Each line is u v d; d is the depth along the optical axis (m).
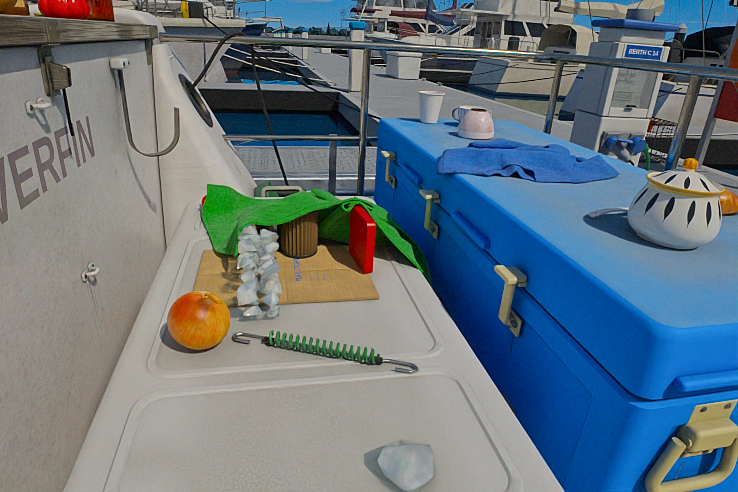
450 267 0.962
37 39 0.565
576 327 0.556
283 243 0.888
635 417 0.476
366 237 0.805
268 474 0.453
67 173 0.683
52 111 0.637
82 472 0.443
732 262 0.580
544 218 0.694
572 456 0.576
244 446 0.483
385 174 1.467
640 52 1.932
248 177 1.557
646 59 1.951
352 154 3.562
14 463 0.508
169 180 1.278
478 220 0.811
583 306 0.542
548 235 0.633
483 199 0.793
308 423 0.517
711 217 0.577
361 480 0.453
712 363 0.458
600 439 0.518
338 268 0.855
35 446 0.557
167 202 1.291
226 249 0.849
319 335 0.671
